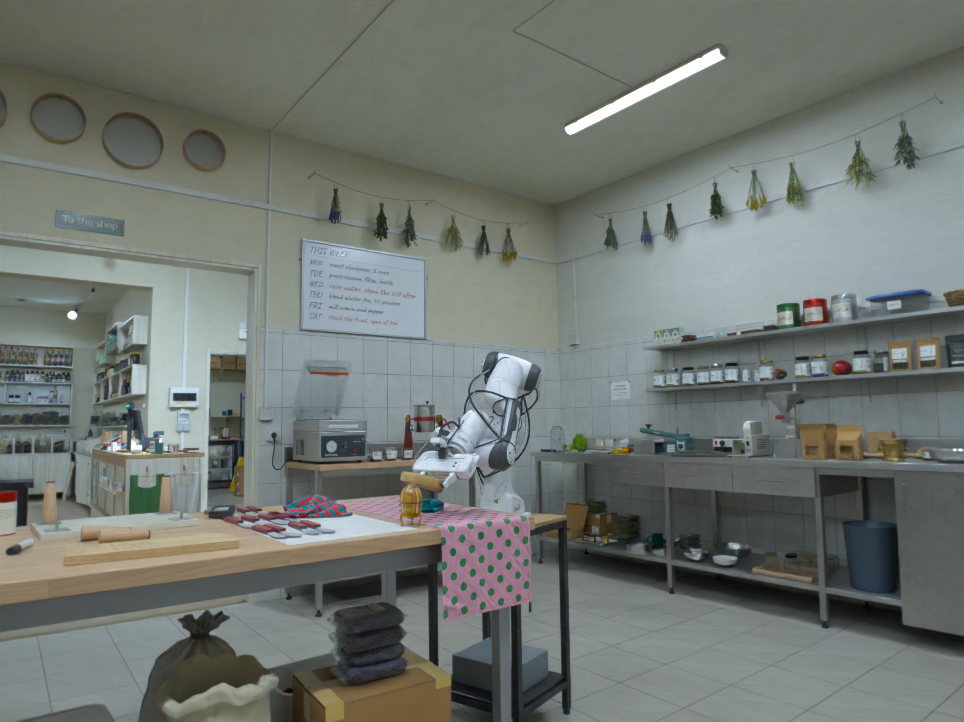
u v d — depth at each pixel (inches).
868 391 150.45
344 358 182.73
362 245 189.46
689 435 174.99
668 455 168.97
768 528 168.61
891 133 148.76
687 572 186.98
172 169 158.37
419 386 197.26
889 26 130.69
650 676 110.57
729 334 173.66
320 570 59.79
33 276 282.03
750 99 161.90
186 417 311.57
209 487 462.25
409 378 195.32
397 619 68.77
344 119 169.94
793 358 165.60
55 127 143.25
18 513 226.86
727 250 182.37
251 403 166.15
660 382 190.27
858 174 151.20
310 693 64.24
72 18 123.72
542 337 230.75
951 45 137.16
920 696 98.29
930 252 141.34
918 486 119.94
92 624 142.99
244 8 122.97
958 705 94.44
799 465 137.57
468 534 67.60
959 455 115.66
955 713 91.88
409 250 199.39
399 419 191.96
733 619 141.32
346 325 183.70
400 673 69.06
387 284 193.17
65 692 105.22
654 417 199.91
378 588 175.03
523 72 148.49
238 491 413.66
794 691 102.34
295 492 170.49
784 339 167.78
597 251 221.64
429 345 200.83
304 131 176.35
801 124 166.44
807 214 164.28
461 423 76.78
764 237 173.53
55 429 421.38
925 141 142.90
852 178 151.96
